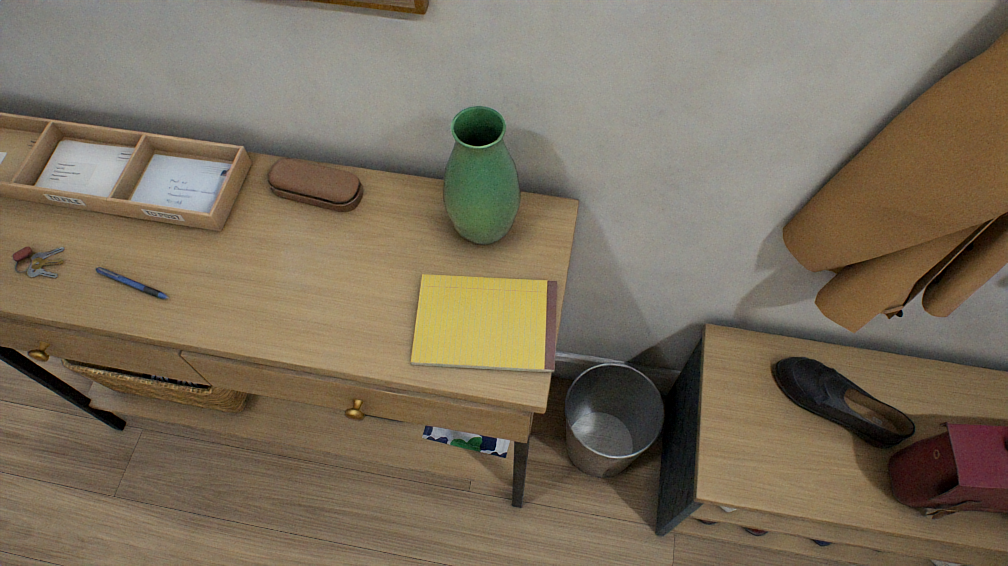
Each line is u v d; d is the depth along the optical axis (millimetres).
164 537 1681
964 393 1374
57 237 1125
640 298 1454
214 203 1101
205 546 1671
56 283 1084
